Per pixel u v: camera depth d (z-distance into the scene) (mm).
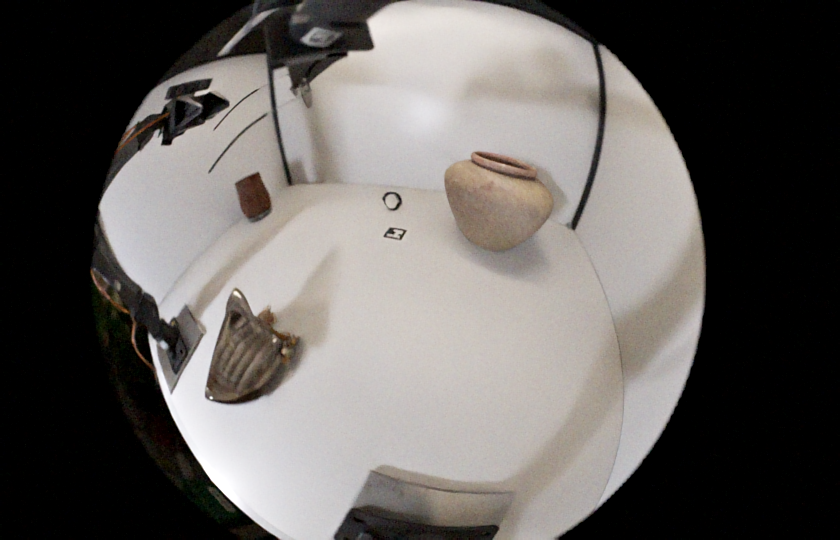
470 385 223
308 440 169
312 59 84
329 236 478
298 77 116
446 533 58
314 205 628
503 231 324
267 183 725
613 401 128
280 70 393
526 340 260
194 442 92
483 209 308
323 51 76
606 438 83
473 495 104
